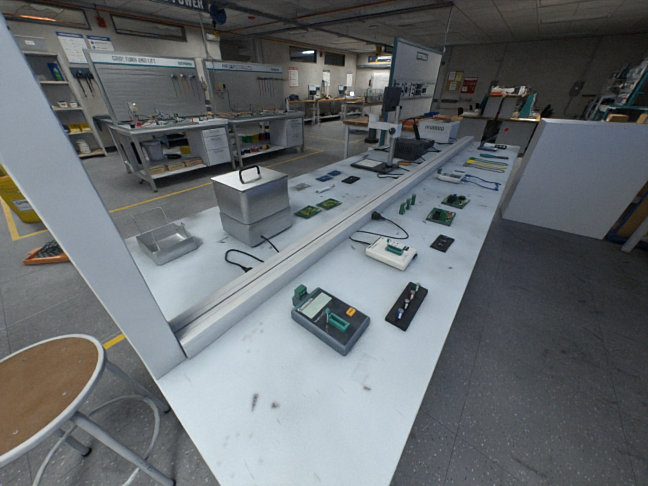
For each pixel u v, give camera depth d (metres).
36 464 0.993
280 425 0.376
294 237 0.838
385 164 1.558
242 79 4.435
